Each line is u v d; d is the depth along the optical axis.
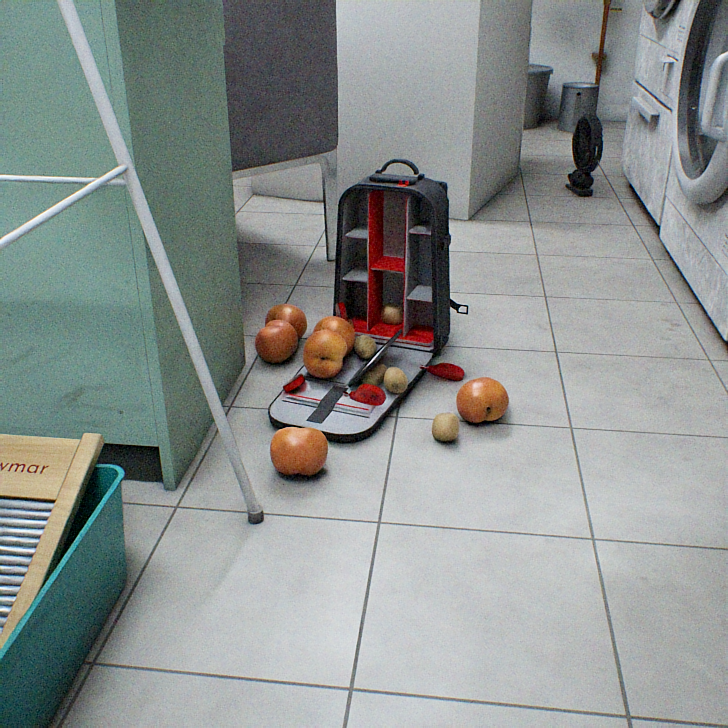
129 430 1.235
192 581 1.094
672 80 2.223
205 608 1.049
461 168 2.474
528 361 1.673
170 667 0.963
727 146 1.614
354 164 2.609
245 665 0.966
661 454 1.366
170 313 1.209
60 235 1.105
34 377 1.213
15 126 1.045
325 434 1.394
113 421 1.231
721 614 1.039
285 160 1.979
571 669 0.960
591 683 0.941
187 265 1.273
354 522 1.205
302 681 0.944
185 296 1.271
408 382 1.549
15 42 0.997
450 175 2.497
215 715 0.903
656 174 2.356
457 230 2.448
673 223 2.146
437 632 1.012
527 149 3.427
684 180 1.885
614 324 1.837
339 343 1.515
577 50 3.870
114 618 1.033
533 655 0.979
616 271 2.137
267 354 1.636
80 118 1.030
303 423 1.415
